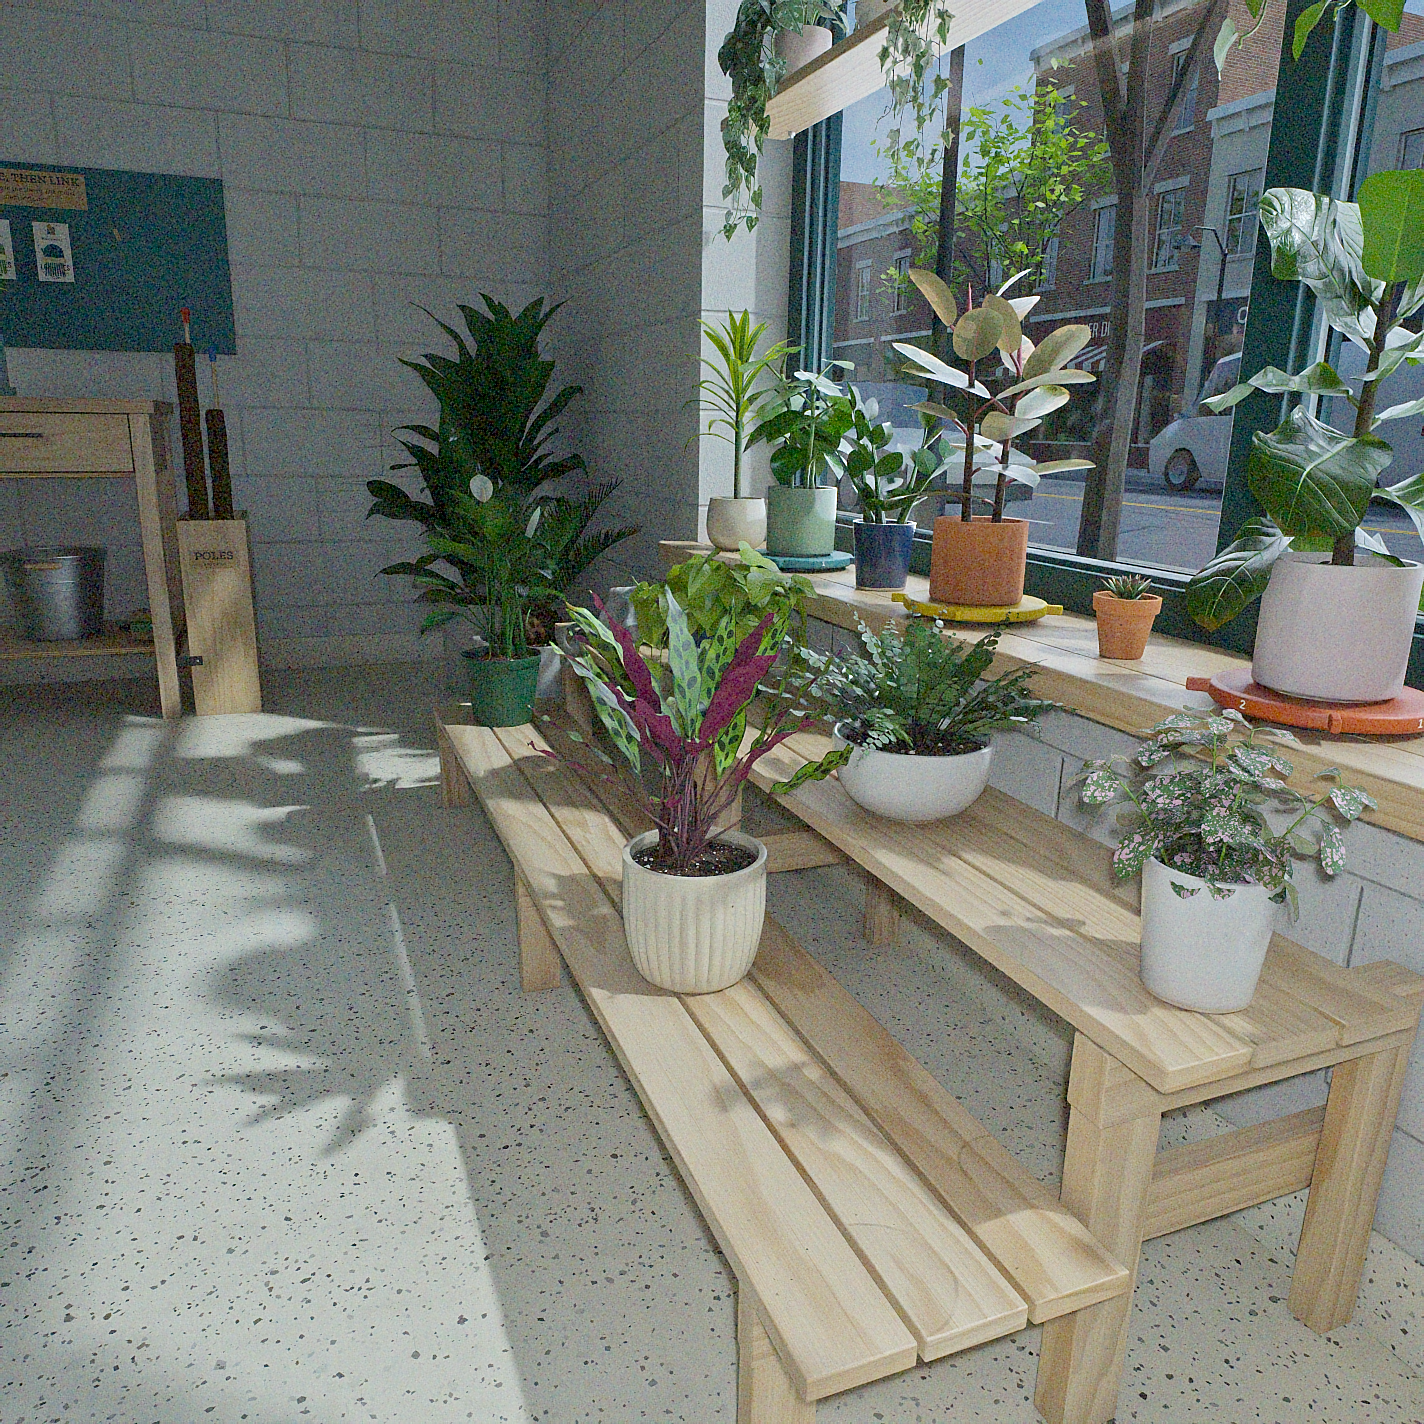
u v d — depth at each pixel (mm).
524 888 1487
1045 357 1380
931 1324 710
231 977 1552
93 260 3004
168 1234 1058
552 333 3497
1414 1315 924
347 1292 994
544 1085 1315
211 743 2665
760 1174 851
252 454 3288
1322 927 988
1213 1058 735
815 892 1883
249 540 3052
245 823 2143
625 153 2672
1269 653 980
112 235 3006
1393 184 859
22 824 2110
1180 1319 982
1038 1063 1383
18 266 2943
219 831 2099
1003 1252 774
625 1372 916
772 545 1965
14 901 1776
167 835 2073
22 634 2909
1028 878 1027
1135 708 1072
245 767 2487
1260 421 1244
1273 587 972
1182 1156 911
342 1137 1210
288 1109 1257
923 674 1134
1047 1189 868
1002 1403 893
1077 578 1557
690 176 2284
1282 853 743
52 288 2985
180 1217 1081
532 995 1523
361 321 3309
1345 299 907
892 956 1659
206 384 3196
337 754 2599
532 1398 889
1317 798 885
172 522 3208
